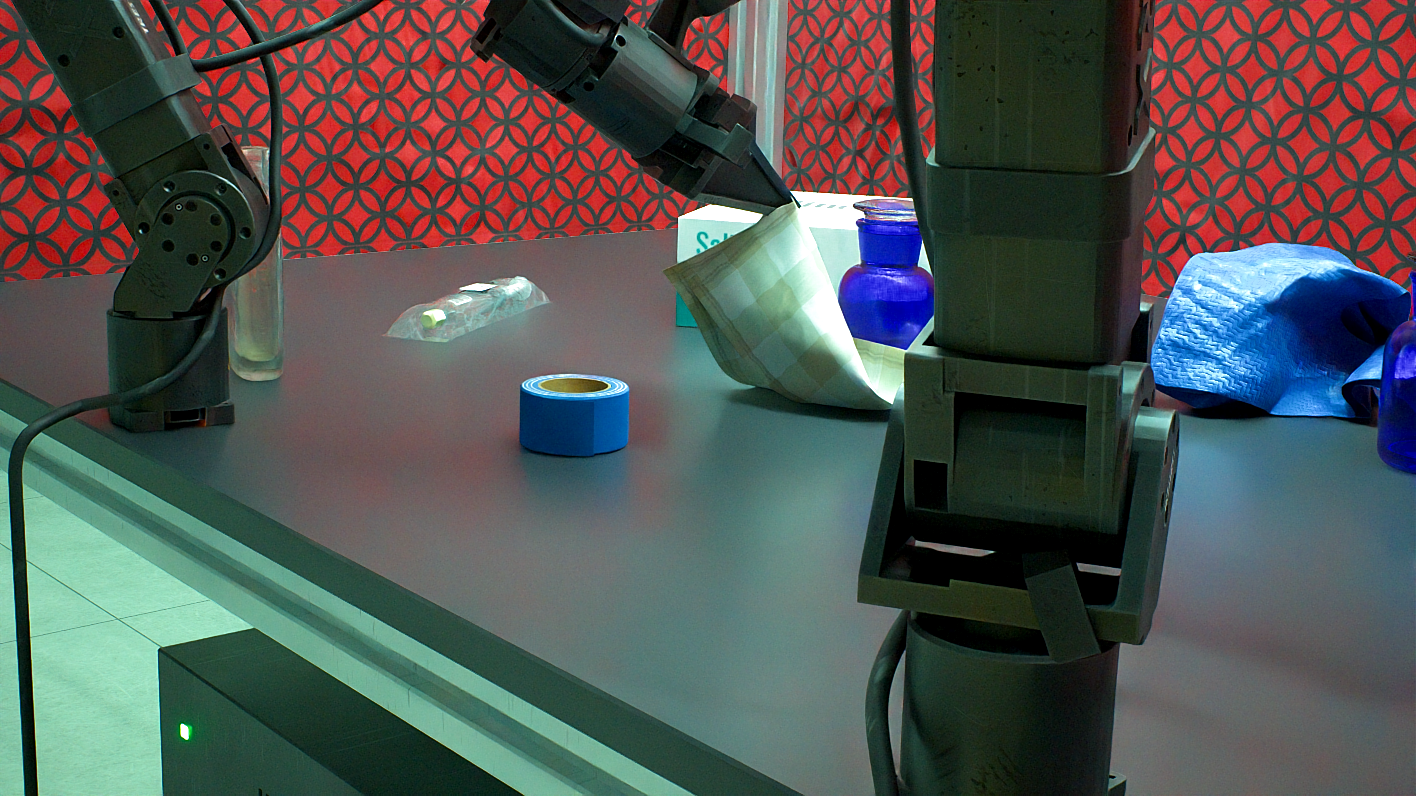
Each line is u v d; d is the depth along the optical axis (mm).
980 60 493
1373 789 582
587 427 939
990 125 498
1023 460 528
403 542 798
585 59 963
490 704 717
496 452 949
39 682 2487
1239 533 848
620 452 956
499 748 716
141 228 951
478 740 727
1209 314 1078
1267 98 1380
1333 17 1332
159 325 959
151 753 2277
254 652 1306
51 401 1027
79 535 3114
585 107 982
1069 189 495
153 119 943
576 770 691
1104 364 514
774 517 851
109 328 973
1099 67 482
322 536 803
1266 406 1074
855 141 1719
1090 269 503
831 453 967
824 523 844
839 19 1717
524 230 1673
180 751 1298
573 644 685
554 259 1571
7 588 2847
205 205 941
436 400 1057
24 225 1390
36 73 1375
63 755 2264
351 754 1144
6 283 1382
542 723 690
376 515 836
